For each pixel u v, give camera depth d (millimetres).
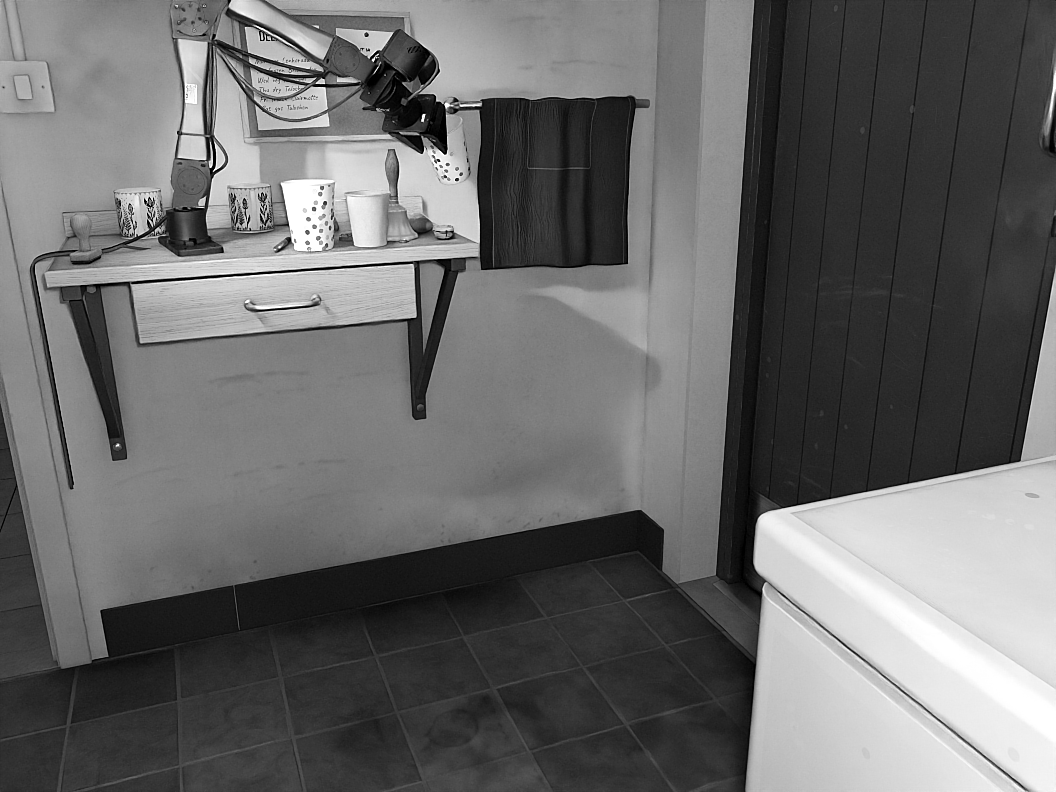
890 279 1681
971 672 545
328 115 1830
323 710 1833
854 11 1682
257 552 2067
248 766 1680
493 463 2224
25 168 1676
